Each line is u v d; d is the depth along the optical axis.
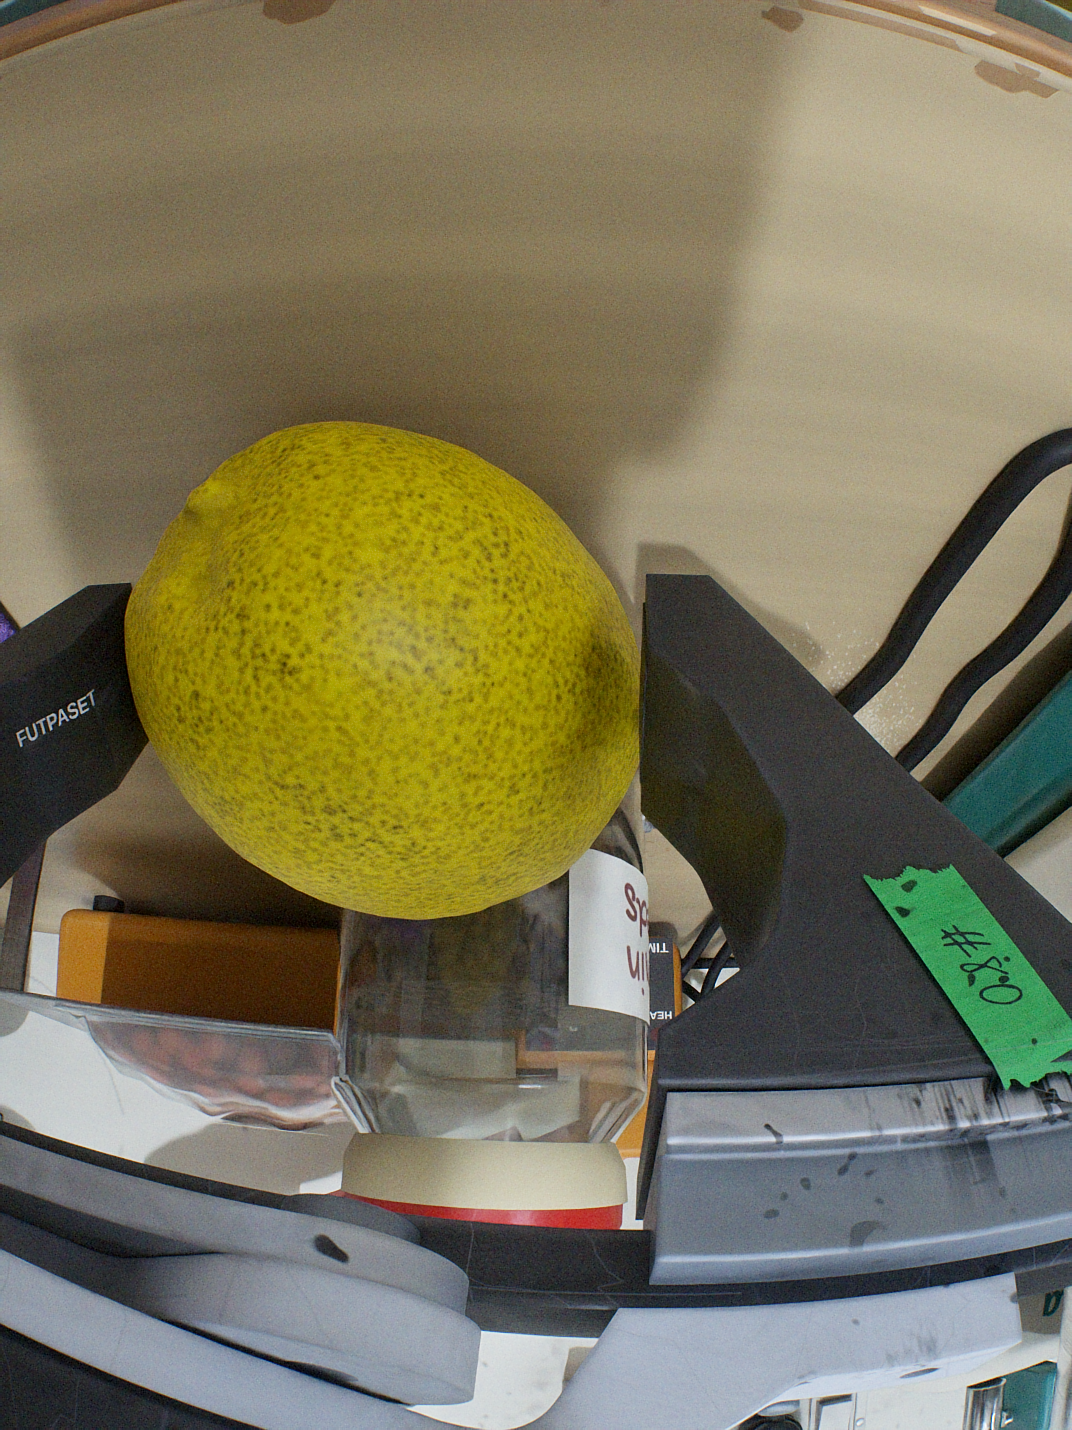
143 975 0.371
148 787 0.270
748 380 0.125
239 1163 0.450
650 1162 0.063
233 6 0.065
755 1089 0.055
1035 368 0.115
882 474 0.142
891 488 0.146
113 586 0.122
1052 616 0.169
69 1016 0.291
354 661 0.096
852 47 0.071
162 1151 0.449
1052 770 0.178
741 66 0.076
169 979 0.371
